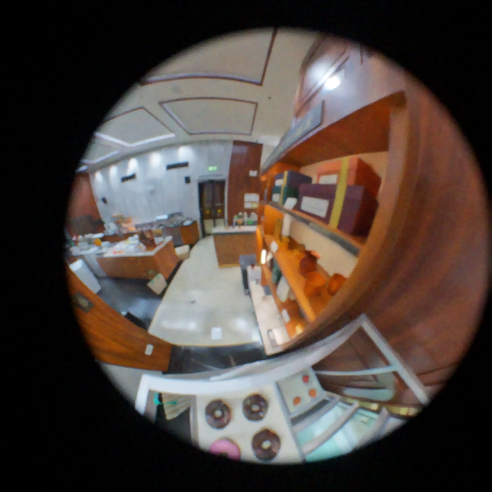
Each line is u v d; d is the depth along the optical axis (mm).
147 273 1105
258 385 79
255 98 708
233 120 1367
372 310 254
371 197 152
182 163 1931
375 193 179
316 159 422
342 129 144
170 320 852
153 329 556
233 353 847
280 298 612
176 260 1943
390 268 215
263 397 99
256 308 869
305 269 414
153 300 934
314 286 302
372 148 158
